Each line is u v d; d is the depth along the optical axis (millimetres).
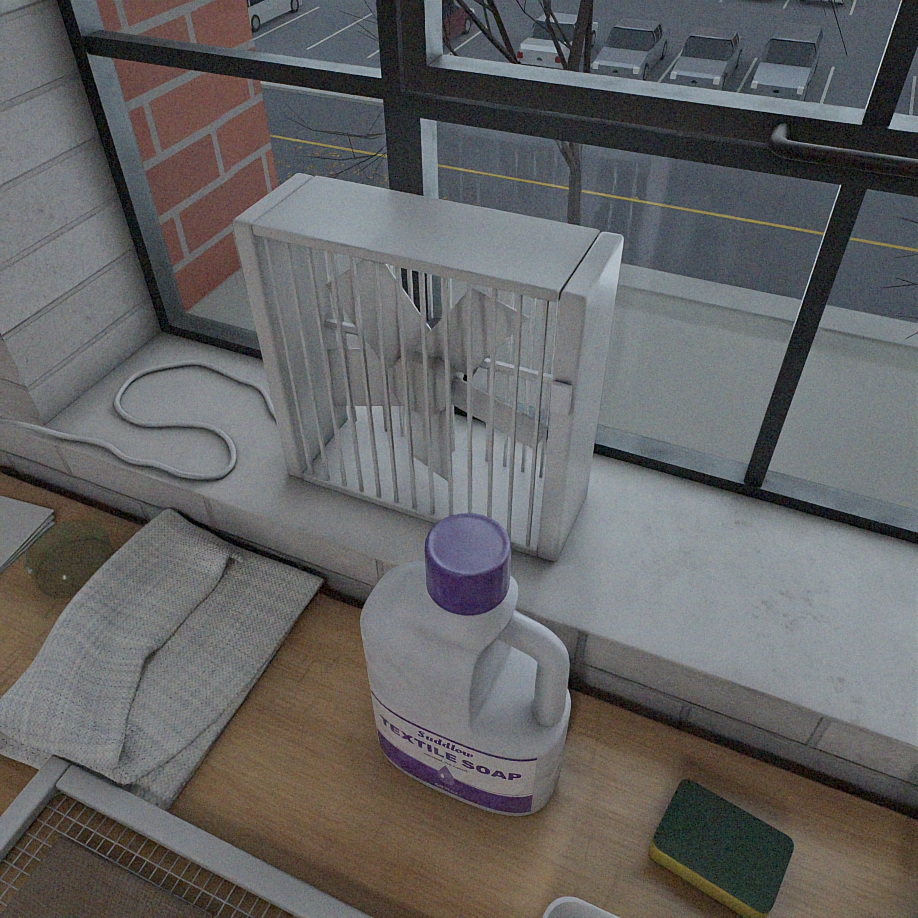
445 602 529
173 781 695
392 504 803
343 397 787
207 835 652
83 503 1004
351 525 795
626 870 647
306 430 820
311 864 654
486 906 629
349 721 745
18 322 845
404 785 700
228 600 828
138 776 689
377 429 884
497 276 578
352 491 817
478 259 596
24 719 712
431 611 549
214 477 841
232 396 946
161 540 878
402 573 599
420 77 678
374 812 684
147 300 1010
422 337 646
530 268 586
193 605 817
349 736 734
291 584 842
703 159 624
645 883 640
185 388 959
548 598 727
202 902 634
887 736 626
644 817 677
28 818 668
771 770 705
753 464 796
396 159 739
